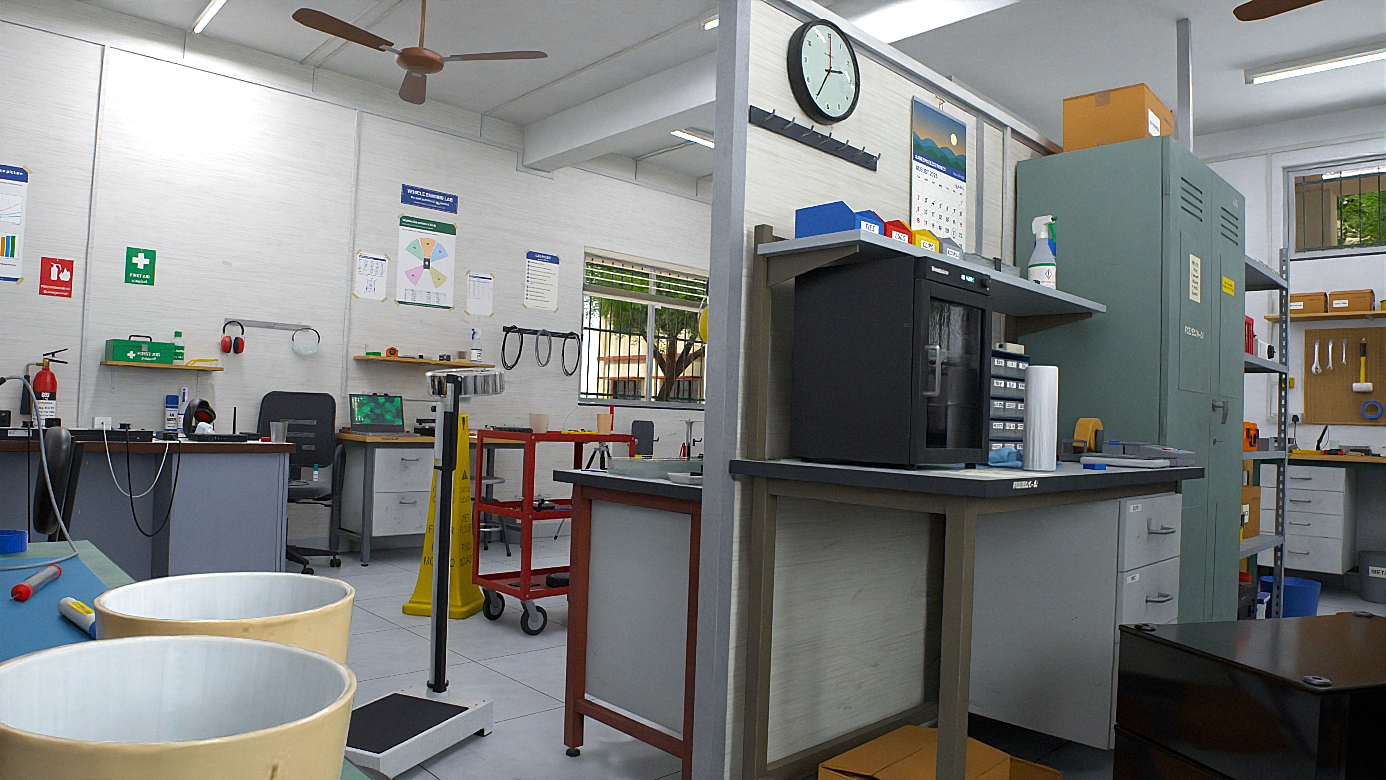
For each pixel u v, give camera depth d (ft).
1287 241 18.122
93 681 0.615
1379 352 16.628
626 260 23.228
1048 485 5.364
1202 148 19.275
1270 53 14.854
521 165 20.767
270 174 16.802
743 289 6.354
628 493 7.213
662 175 23.967
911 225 7.847
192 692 0.659
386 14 14.863
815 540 6.958
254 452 11.112
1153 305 8.209
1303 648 5.148
